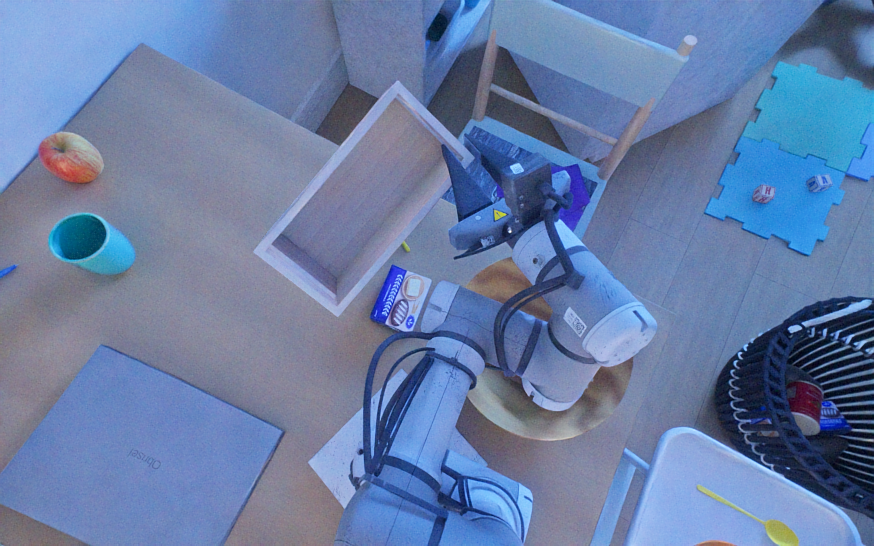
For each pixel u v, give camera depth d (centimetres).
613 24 134.9
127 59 109.7
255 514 85.0
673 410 161.7
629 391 90.6
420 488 46.7
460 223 57.8
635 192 183.0
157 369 90.4
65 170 96.5
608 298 48.5
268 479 86.4
